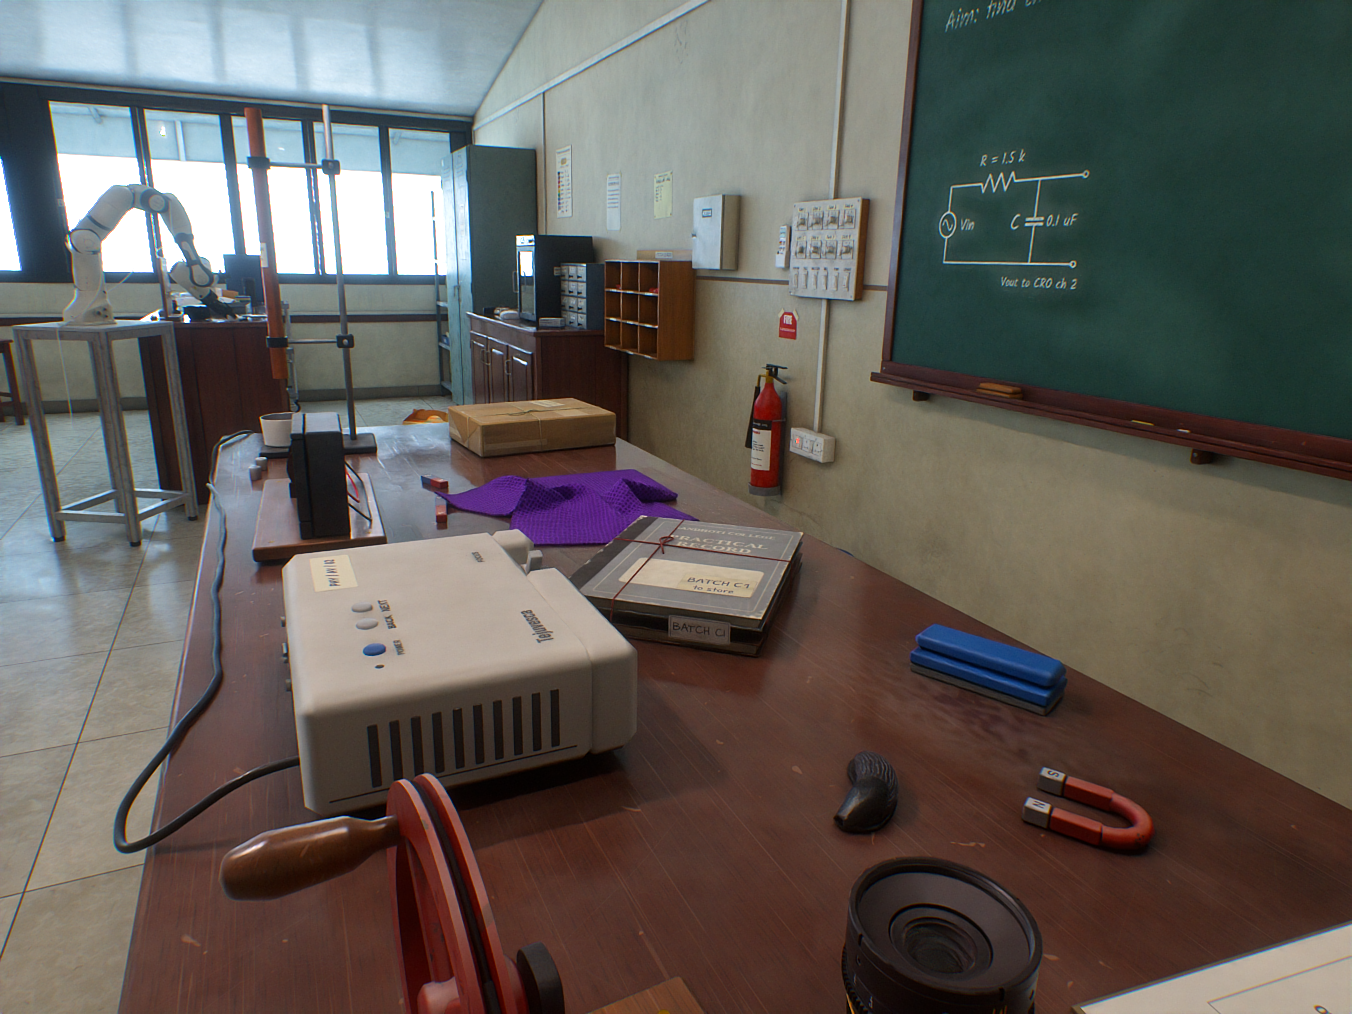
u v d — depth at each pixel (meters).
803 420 3.270
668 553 0.949
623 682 0.594
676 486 1.386
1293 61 1.619
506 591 0.678
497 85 6.638
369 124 7.129
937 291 2.526
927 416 2.650
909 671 0.771
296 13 5.434
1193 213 1.818
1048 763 0.632
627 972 0.440
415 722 0.534
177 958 0.443
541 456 1.577
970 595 2.558
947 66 2.404
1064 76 2.068
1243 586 1.823
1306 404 1.656
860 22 2.753
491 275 6.003
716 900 0.490
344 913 0.475
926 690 0.737
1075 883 0.509
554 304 4.971
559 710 0.578
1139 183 1.922
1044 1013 0.420
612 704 0.595
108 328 3.508
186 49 5.826
